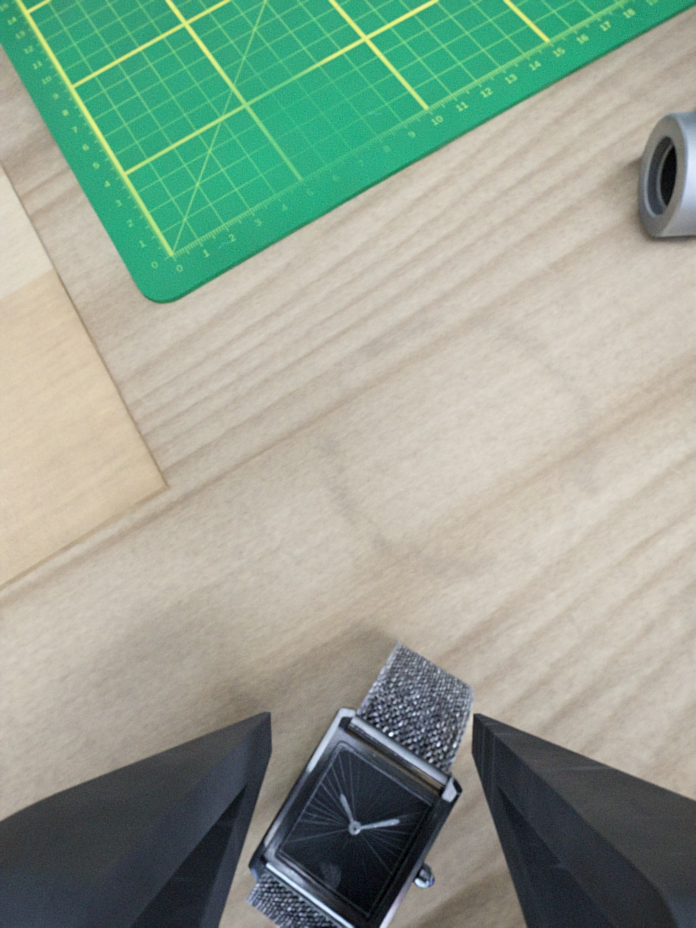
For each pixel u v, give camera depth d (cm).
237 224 19.9
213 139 21.0
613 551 16.2
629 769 14.9
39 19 23.6
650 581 15.9
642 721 15.1
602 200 19.0
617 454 16.9
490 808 11.9
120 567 17.6
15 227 20.8
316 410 18.2
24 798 16.3
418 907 14.6
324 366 18.6
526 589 16.2
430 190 19.8
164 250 20.0
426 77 20.7
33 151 22.1
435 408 17.8
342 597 16.7
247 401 18.6
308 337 18.9
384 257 19.3
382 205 19.8
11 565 17.6
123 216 20.5
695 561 15.9
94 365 19.0
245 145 20.7
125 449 18.1
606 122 19.8
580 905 9.4
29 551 17.6
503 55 20.6
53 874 6.4
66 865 6.6
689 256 18.2
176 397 18.9
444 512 17.0
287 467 17.9
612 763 14.9
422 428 17.7
